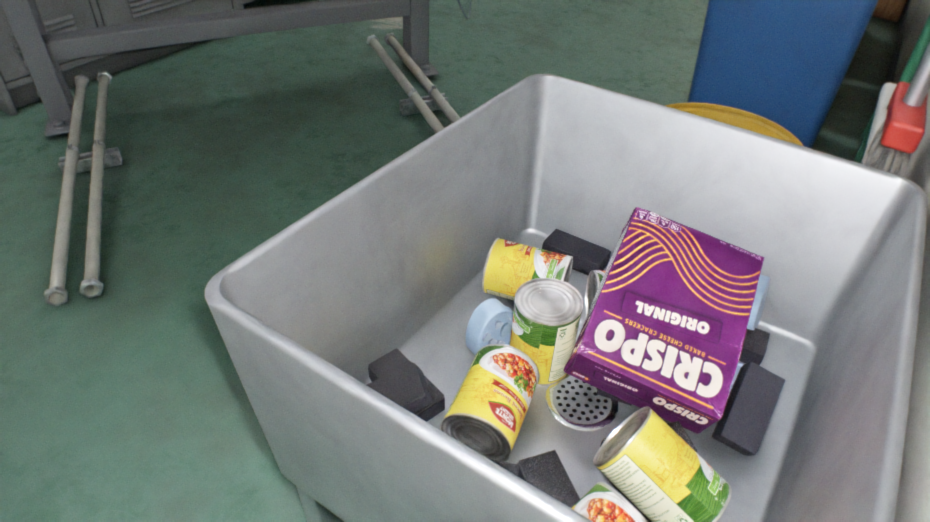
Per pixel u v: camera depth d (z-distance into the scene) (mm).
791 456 603
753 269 675
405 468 401
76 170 1300
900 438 362
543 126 833
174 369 926
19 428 830
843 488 396
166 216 1241
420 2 1711
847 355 573
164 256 1139
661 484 519
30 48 1387
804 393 694
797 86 1324
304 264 539
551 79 791
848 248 677
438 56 1973
